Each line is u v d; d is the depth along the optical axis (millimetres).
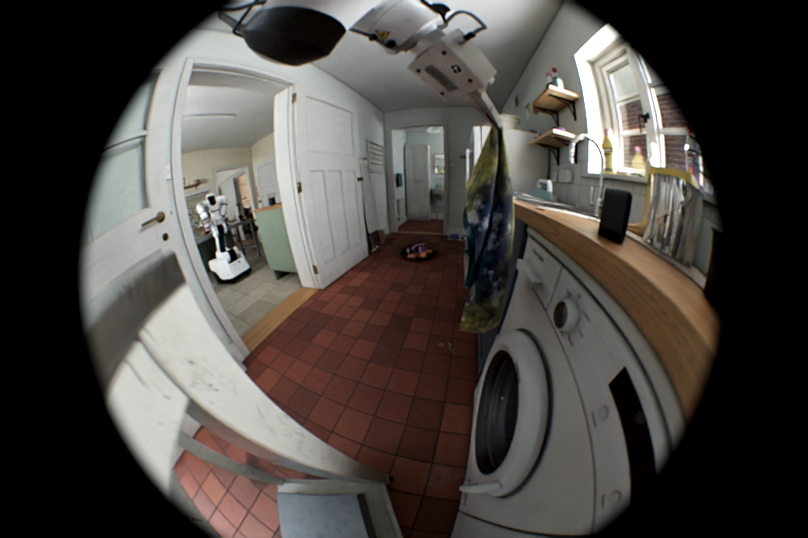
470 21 429
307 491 273
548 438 167
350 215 2055
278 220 1585
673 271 63
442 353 1074
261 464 402
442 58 124
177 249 461
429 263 2270
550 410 199
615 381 87
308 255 1647
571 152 452
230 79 426
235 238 4631
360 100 1860
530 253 396
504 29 413
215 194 2587
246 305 1540
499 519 117
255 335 1175
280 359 1006
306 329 1281
